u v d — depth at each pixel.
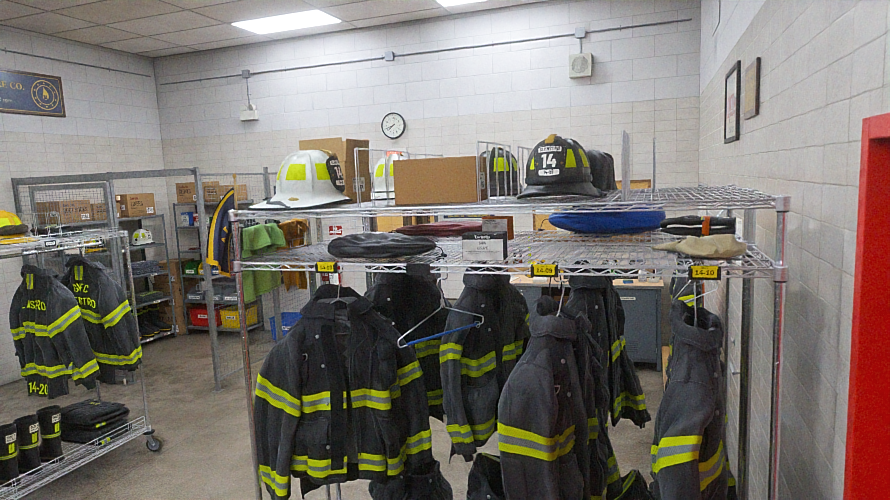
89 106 7.342
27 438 3.808
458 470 4.086
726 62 3.854
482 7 6.497
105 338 4.289
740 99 3.240
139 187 8.063
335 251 2.123
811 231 1.803
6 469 3.692
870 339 1.352
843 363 1.499
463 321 2.615
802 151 1.913
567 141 1.910
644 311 5.819
